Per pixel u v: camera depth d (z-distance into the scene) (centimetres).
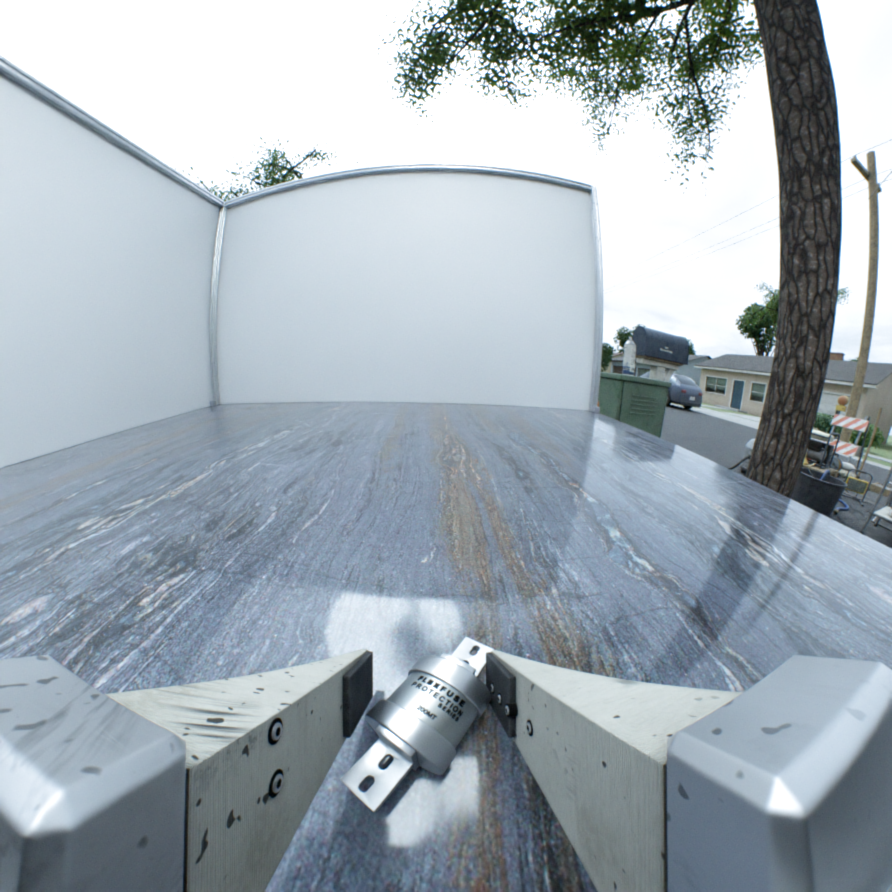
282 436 41.0
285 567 13.7
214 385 74.6
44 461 19.2
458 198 61.7
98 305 29.3
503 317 71.9
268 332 72.3
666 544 15.6
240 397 77.9
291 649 8.7
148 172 28.6
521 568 15.1
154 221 36.3
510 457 34.8
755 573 10.4
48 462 19.2
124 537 11.7
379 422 52.4
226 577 11.7
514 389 77.4
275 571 13.2
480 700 5.9
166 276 46.3
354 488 24.9
